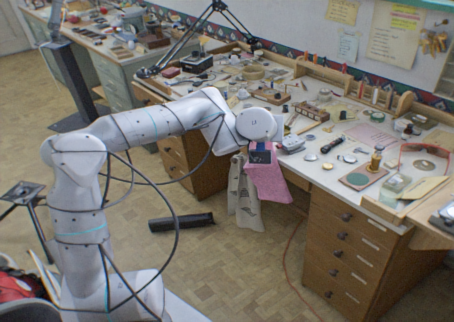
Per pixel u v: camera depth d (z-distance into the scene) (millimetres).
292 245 2123
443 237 1021
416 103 1572
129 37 2566
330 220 1366
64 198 784
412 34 1454
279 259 2052
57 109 3542
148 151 2921
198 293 1913
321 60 1873
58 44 2717
